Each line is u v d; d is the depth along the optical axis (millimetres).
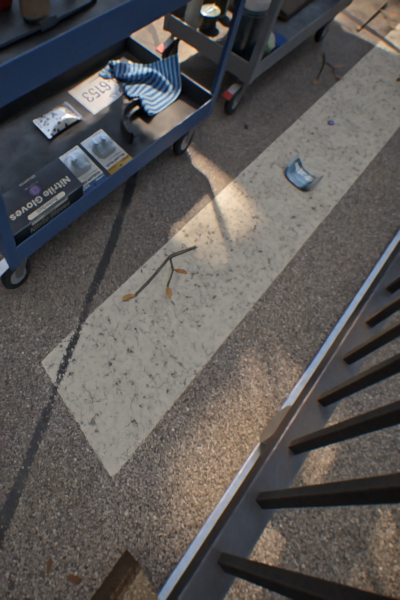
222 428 749
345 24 1626
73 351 834
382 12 1658
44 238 815
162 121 1056
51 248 984
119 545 648
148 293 913
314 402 608
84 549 645
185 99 1112
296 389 779
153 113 1071
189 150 1190
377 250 984
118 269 950
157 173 1134
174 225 1027
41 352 833
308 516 671
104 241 997
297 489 437
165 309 890
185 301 902
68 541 651
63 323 870
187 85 1097
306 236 1008
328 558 639
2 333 856
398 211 1056
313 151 1189
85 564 634
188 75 1414
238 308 892
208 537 541
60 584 620
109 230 1017
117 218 1039
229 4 1394
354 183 1114
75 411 766
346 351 654
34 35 626
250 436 742
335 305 897
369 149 1195
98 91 1129
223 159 1168
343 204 1069
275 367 816
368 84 1386
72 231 1014
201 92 1065
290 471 555
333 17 1459
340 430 454
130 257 970
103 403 774
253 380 801
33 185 830
